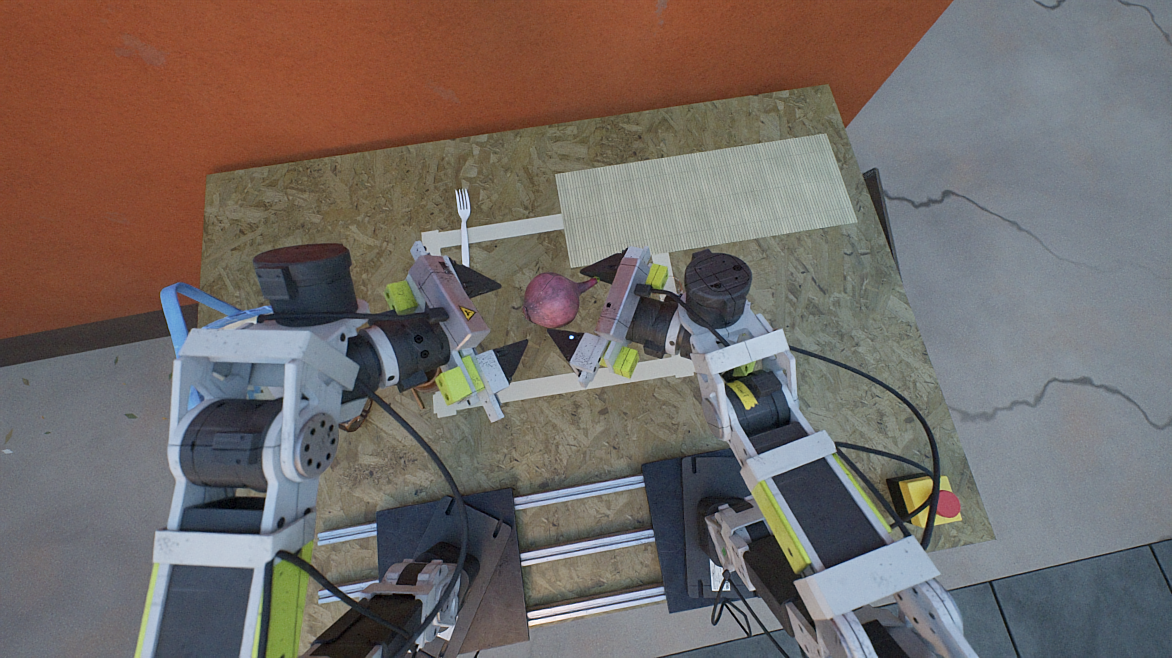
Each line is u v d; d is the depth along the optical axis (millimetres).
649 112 914
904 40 944
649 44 822
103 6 586
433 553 615
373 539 709
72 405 1647
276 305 306
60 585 1494
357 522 716
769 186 866
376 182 873
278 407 265
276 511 255
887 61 998
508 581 670
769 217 849
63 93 690
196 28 636
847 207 854
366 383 355
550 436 749
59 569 1507
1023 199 1855
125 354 1696
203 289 817
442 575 549
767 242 839
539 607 677
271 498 255
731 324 415
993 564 1504
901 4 848
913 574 292
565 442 747
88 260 1130
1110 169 1891
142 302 1405
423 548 672
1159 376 1665
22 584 1495
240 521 254
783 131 901
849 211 852
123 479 1580
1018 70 2022
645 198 860
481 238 842
